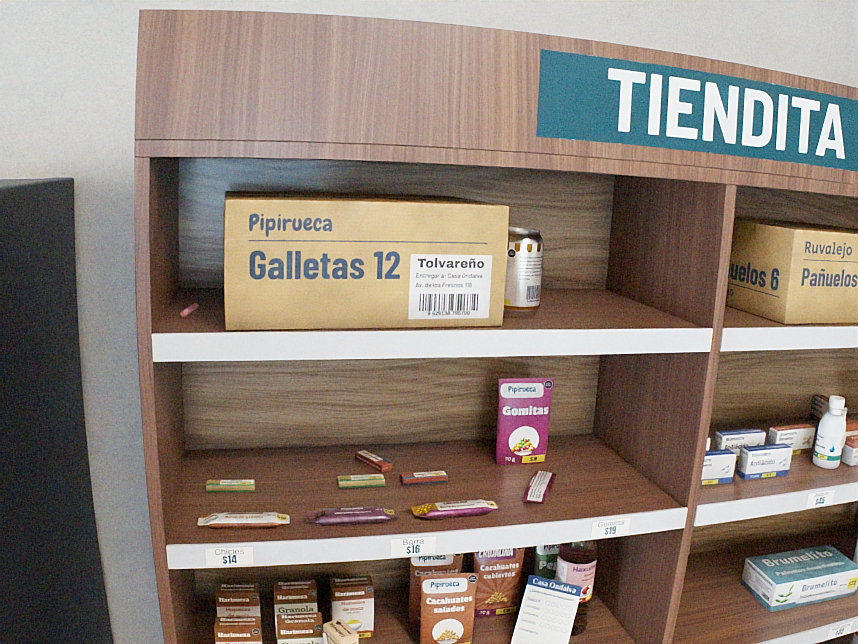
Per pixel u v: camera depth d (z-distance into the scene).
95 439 1.229
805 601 1.345
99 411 1.222
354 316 0.946
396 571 1.399
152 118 0.806
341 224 0.917
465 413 1.363
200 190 1.167
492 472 1.232
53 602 0.910
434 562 1.274
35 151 1.107
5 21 1.047
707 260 1.058
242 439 1.271
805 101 1.008
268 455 1.252
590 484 1.197
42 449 0.919
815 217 1.469
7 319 0.787
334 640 1.055
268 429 1.279
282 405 1.276
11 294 0.802
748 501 1.134
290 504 1.075
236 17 0.805
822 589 1.348
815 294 1.129
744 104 0.984
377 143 0.876
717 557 1.551
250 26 0.811
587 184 1.327
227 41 0.808
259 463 1.216
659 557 1.182
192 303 1.069
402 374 1.317
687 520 1.112
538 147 0.926
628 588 1.282
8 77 1.069
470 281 0.979
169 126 0.813
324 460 1.246
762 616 1.317
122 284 1.189
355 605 1.219
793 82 0.998
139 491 1.268
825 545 1.467
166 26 0.787
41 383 0.928
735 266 1.239
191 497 1.071
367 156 0.879
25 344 0.858
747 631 1.270
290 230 0.901
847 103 1.028
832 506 1.658
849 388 1.591
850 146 1.045
